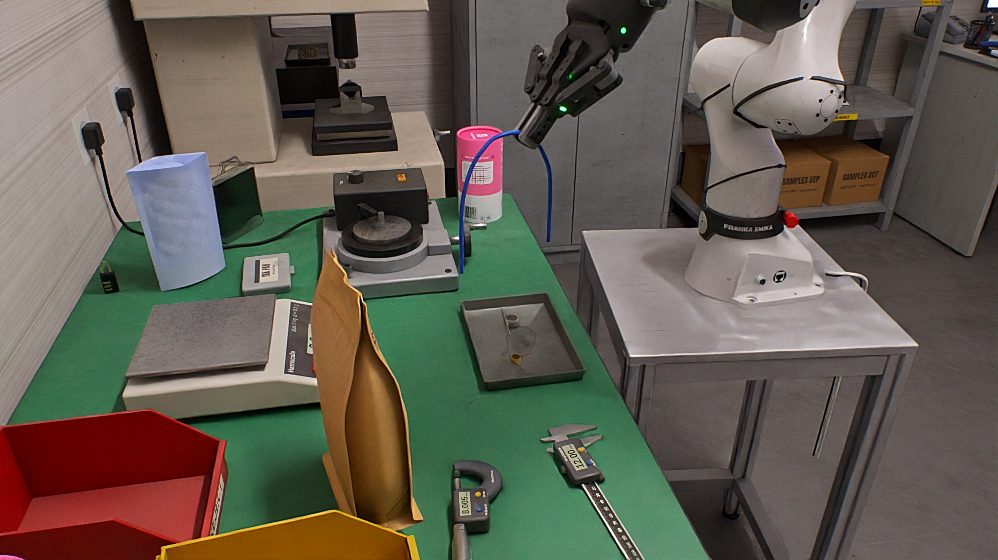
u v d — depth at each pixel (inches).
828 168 120.08
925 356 93.73
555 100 26.76
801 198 121.90
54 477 30.26
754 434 65.12
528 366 38.73
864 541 68.06
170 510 29.94
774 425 82.16
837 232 125.41
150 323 37.17
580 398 36.50
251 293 44.92
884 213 124.53
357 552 26.13
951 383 88.84
